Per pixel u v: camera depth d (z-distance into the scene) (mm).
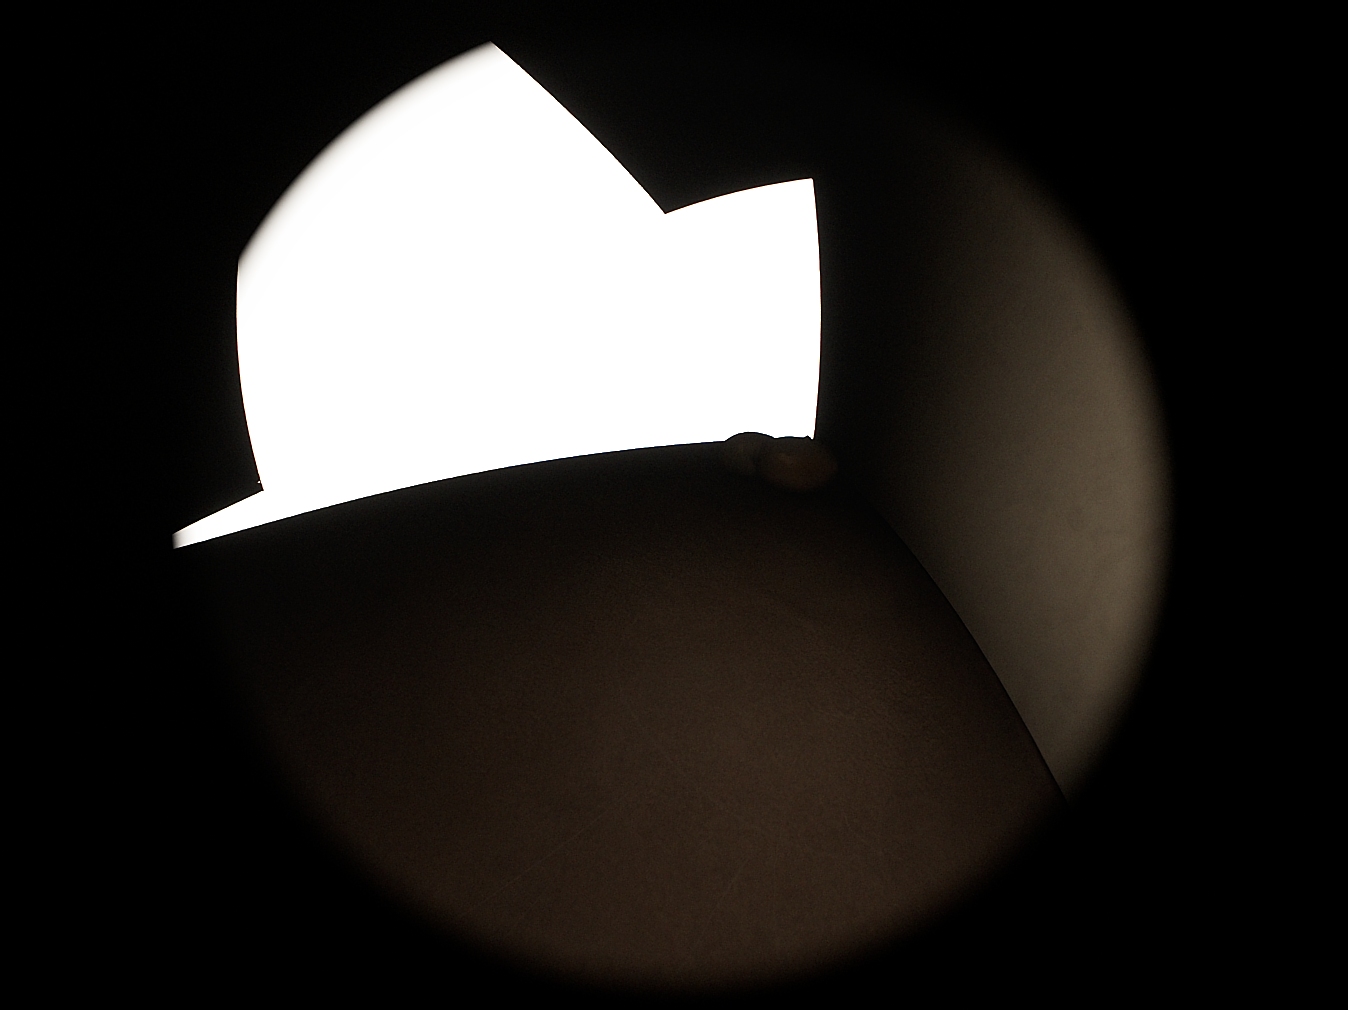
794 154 1180
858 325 310
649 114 903
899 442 163
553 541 135
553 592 92
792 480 229
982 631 51
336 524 123
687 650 70
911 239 97
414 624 61
